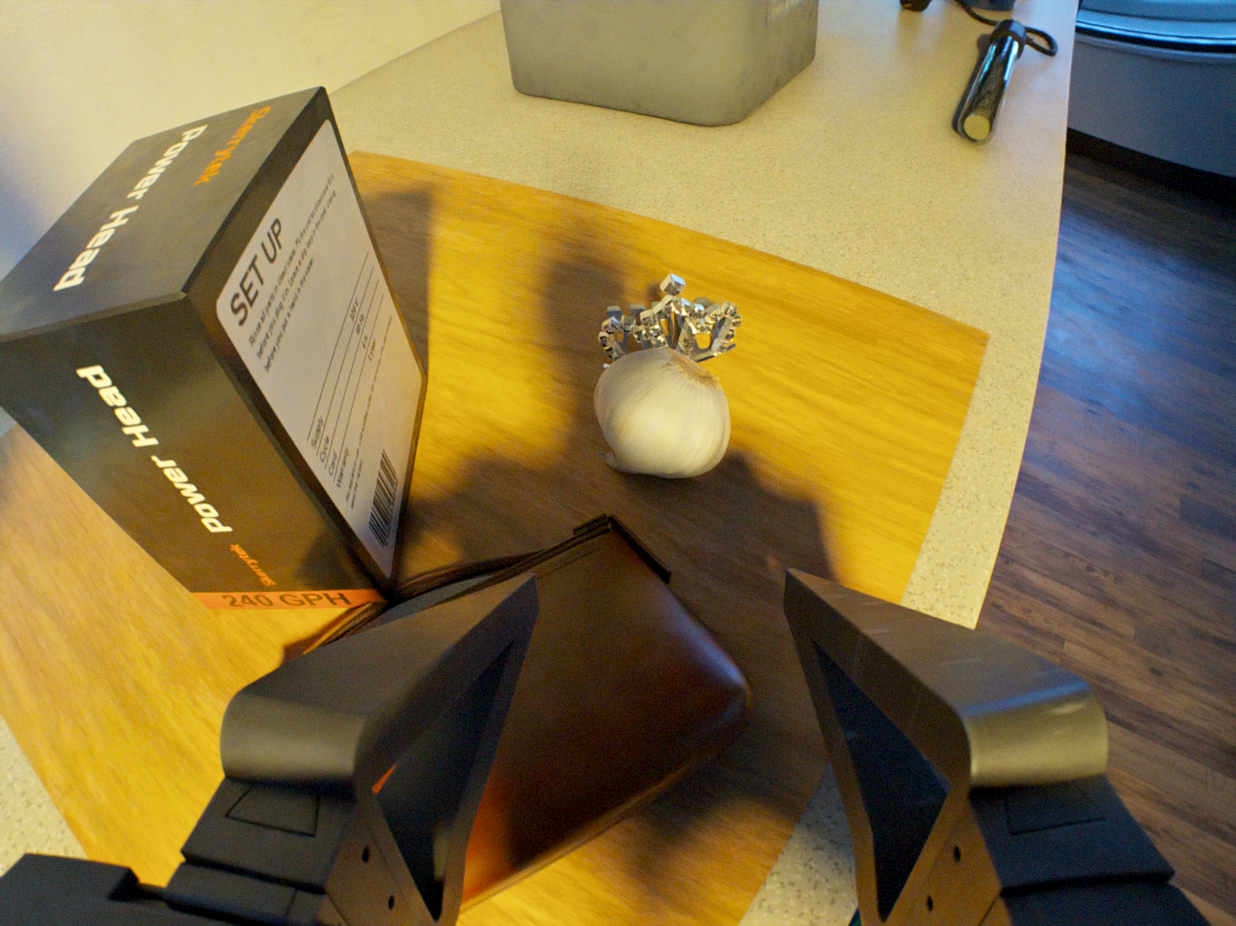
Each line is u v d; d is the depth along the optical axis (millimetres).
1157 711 933
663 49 398
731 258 333
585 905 162
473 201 388
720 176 389
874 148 408
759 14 384
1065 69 532
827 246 338
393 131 475
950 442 251
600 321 309
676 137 425
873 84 482
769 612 215
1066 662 1022
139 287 120
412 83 544
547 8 417
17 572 242
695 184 384
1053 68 532
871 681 92
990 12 658
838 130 425
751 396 274
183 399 138
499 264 344
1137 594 1079
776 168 392
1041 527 1202
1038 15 662
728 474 250
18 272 136
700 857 168
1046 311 299
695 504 243
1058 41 593
